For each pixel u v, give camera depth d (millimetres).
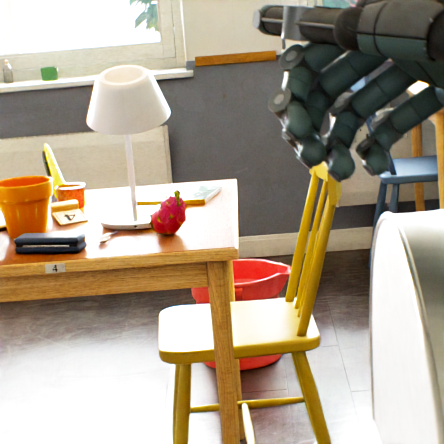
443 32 696
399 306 785
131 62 5680
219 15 5479
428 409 681
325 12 747
